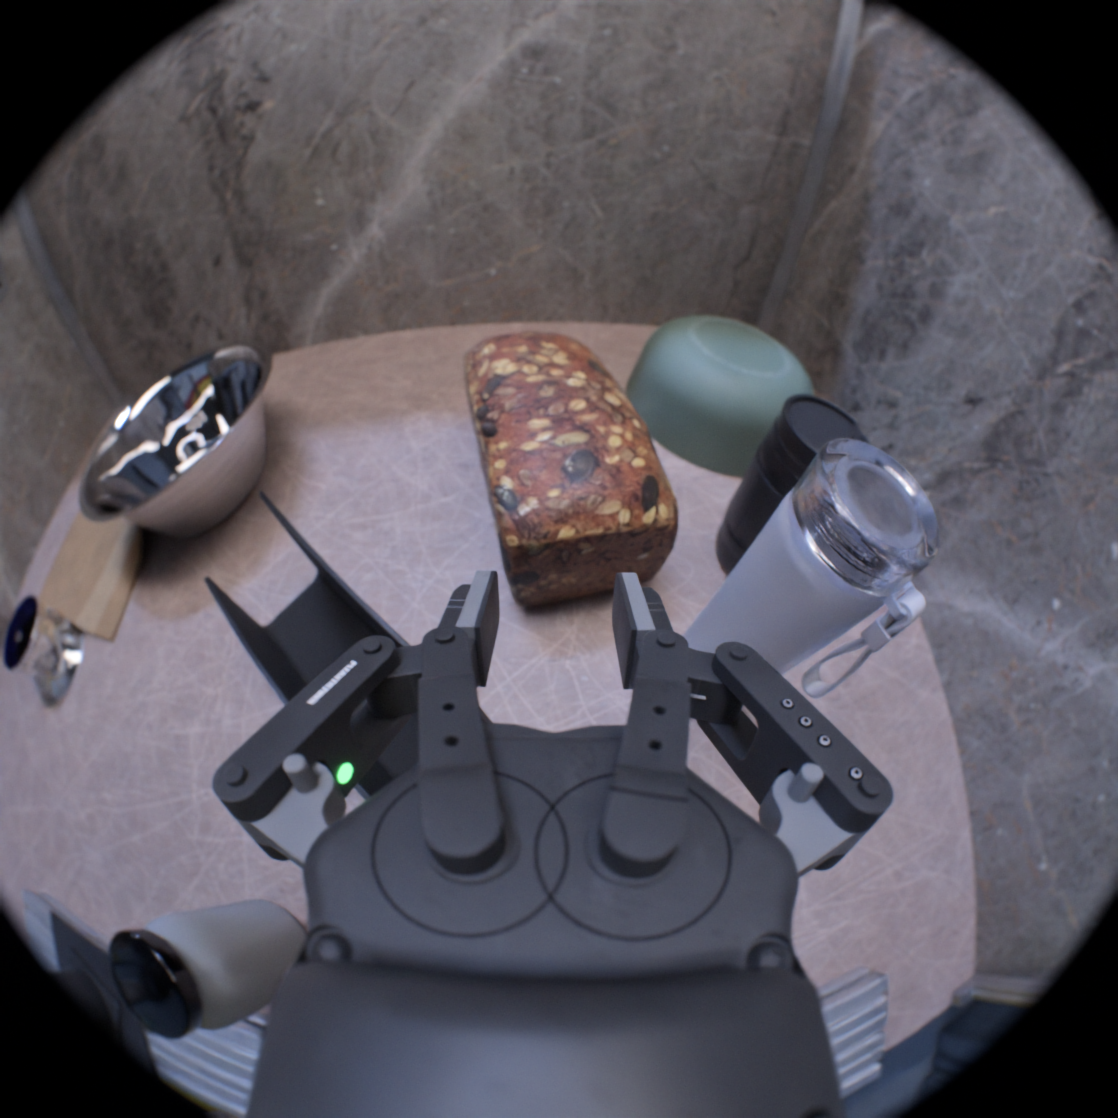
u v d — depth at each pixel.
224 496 0.350
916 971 0.159
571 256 0.500
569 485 0.263
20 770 0.182
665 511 0.279
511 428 0.287
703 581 0.365
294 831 0.059
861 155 0.261
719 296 0.555
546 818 0.062
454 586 0.353
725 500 0.416
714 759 0.285
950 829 0.231
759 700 0.085
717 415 0.389
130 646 0.295
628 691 0.312
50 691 0.238
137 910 0.161
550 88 0.286
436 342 0.557
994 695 0.238
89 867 0.164
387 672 0.098
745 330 0.436
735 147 0.342
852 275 0.369
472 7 0.176
